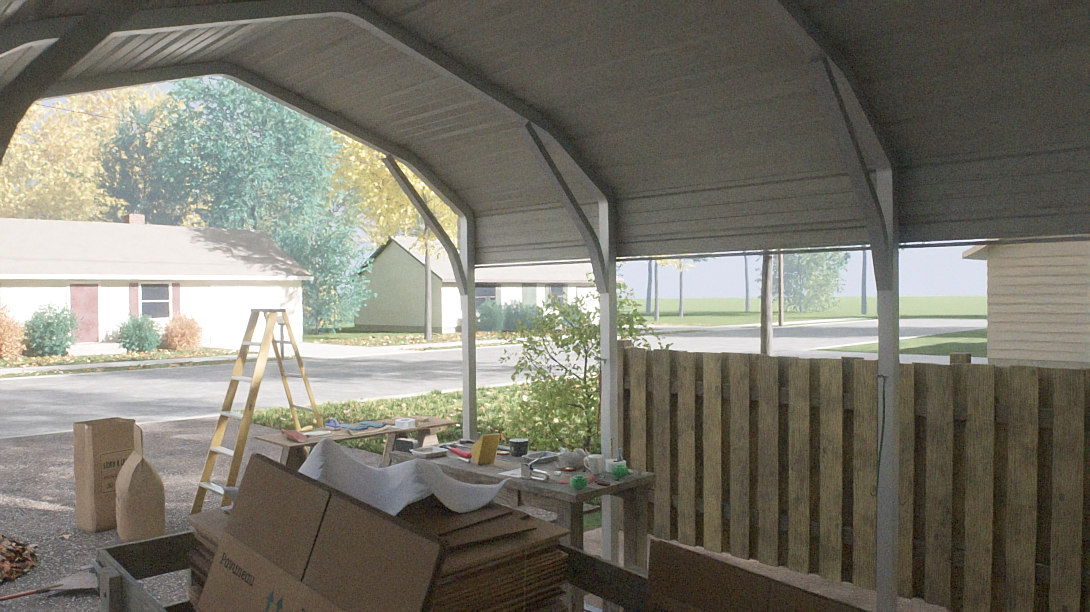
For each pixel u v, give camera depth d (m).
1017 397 4.056
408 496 2.503
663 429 5.668
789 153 3.528
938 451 4.343
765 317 17.435
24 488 7.436
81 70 3.410
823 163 3.488
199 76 3.968
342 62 3.836
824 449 4.817
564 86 3.647
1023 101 2.806
